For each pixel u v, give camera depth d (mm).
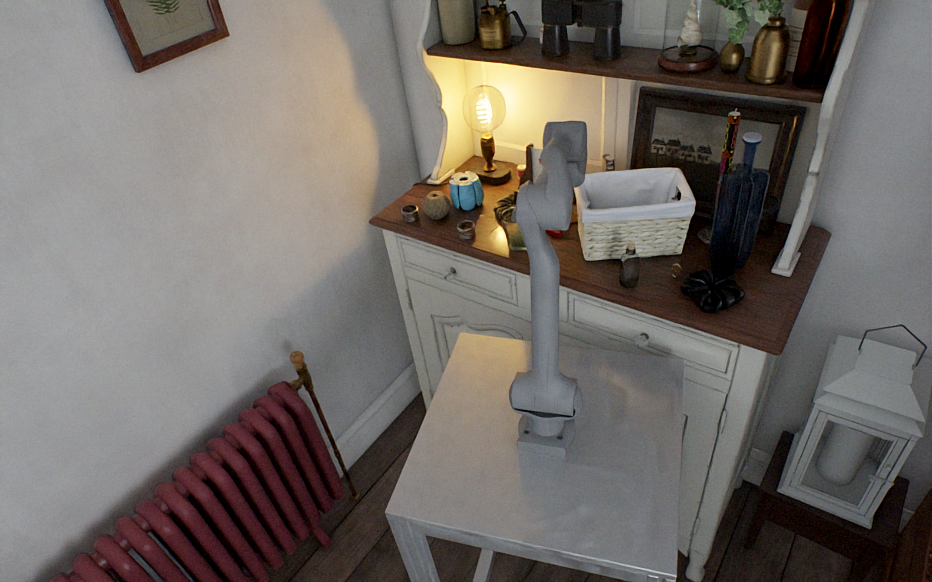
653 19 1293
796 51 1103
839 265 1400
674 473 1025
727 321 1164
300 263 1749
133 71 1219
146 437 1501
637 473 1034
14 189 1112
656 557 920
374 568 1913
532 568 1851
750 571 1761
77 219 1217
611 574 951
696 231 1396
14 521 1295
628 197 1378
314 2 1520
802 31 1079
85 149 1190
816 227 1352
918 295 1335
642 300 1241
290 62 1516
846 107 1204
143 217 1328
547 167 888
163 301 1429
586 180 1369
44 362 1248
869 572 1718
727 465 1385
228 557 1595
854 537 1523
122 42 1183
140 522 1405
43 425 1285
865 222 1311
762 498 1642
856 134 1222
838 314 1473
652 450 1065
